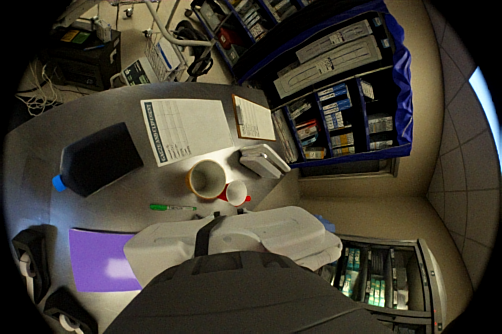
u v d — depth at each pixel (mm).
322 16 528
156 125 276
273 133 713
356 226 1681
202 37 458
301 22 645
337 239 90
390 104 997
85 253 120
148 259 60
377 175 1796
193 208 337
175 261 65
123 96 203
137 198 239
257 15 779
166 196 294
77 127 127
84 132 142
